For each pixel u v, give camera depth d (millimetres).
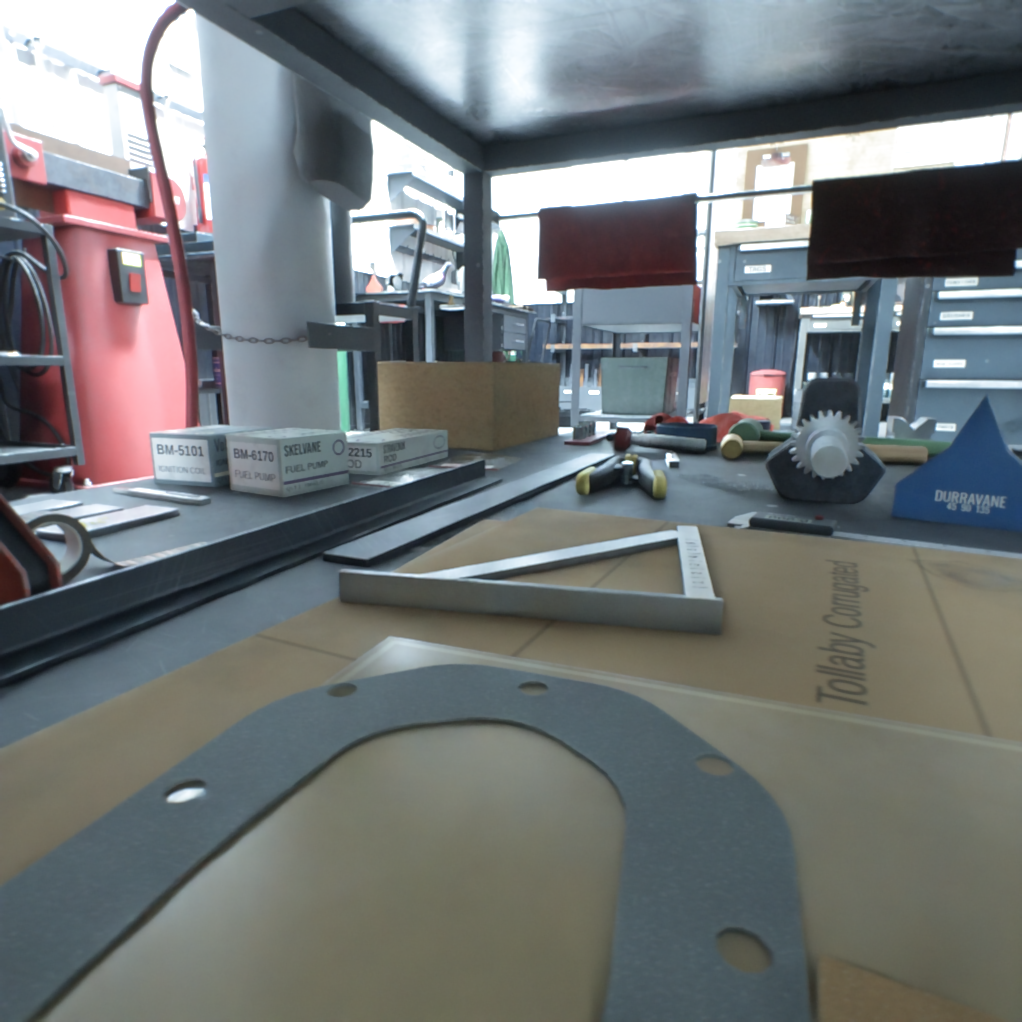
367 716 209
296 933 131
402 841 156
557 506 623
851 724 208
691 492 696
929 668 251
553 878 145
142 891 139
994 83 1051
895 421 1092
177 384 2558
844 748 195
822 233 1249
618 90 1112
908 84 1089
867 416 2247
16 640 293
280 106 1199
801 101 1157
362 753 192
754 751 193
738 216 2753
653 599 285
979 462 537
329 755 188
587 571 370
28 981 119
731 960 125
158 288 2477
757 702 222
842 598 328
